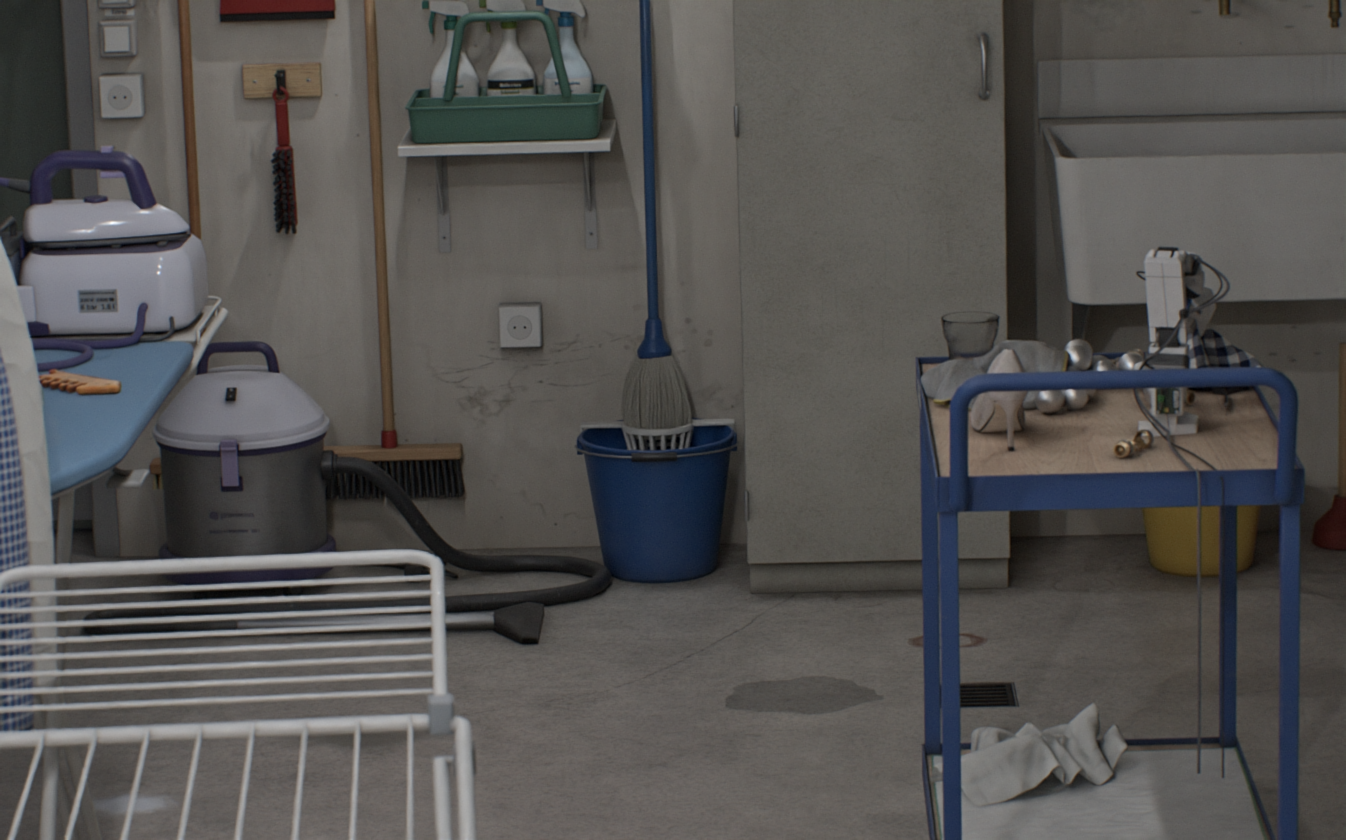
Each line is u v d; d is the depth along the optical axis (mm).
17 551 4568
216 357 8287
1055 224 7873
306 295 8252
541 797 6698
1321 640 7477
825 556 7875
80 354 5939
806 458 7832
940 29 7639
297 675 7464
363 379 8288
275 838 6525
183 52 8087
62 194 8432
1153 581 7933
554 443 8306
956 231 7724
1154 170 7591
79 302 6038
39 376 5737
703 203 8185
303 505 7931
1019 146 8140
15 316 4677
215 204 8216
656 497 7969
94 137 8186
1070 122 8054
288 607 7843
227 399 7858
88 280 6032
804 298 7762
